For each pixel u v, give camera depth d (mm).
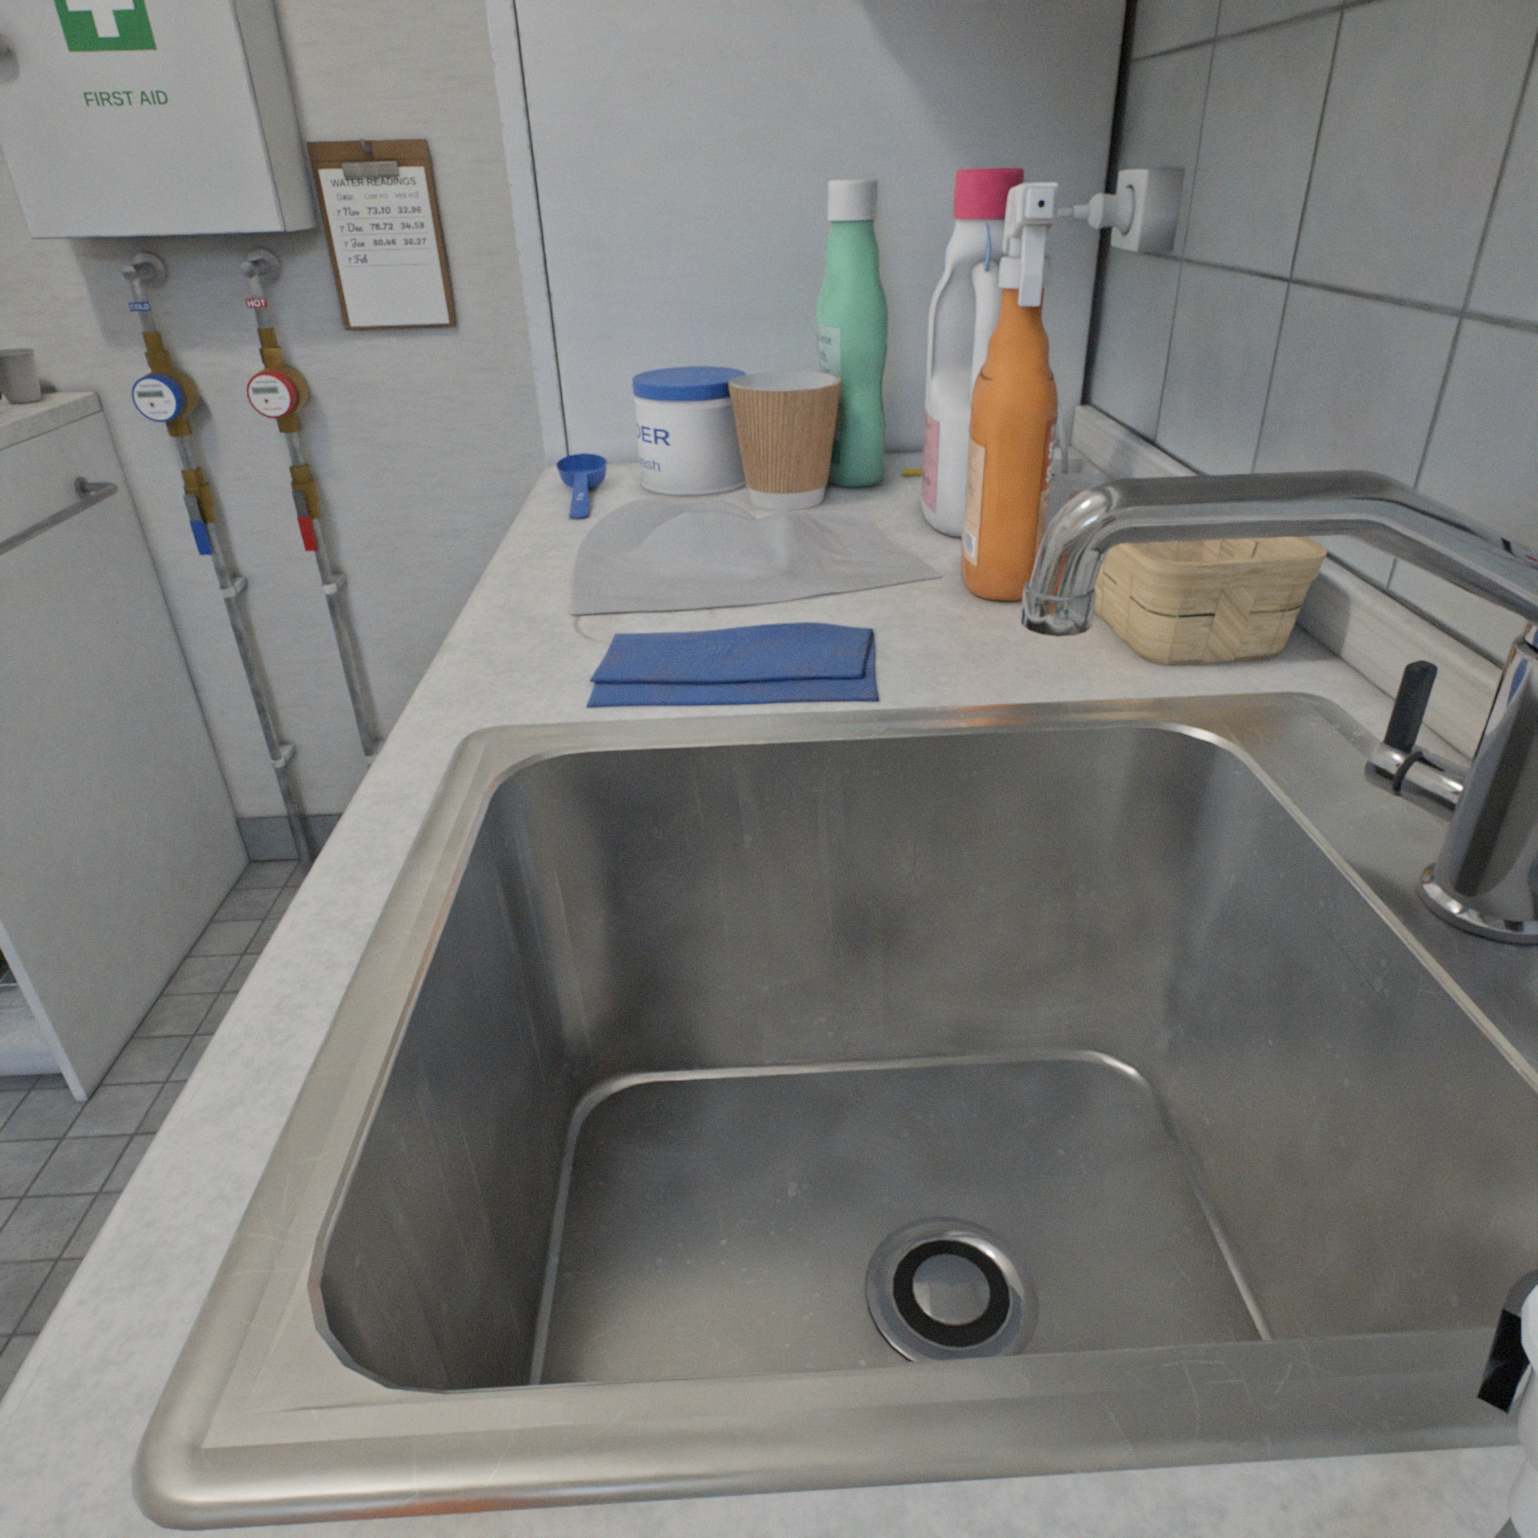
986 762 609
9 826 1431
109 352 1649
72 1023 1544
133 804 1722
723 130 1029
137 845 1728
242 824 2070
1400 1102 436
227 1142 357
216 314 1630
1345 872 476
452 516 1801
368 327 1635
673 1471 260
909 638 722
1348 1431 264
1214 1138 601
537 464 1765
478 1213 471
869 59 1006
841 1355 534
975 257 837
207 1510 255
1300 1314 512
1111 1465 261
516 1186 536
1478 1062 391
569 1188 625
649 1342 542
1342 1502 254
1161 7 941
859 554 872
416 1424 273
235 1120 365
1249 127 795
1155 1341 536
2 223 1557
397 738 611
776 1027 690
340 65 1482
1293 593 649
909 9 989
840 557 861
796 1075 699
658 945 656
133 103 1366
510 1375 498
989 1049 707
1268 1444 263
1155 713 610
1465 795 428
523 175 1041
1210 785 594
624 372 1134
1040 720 606
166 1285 311
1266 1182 544
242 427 1714
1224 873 588
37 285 1599
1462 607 584
